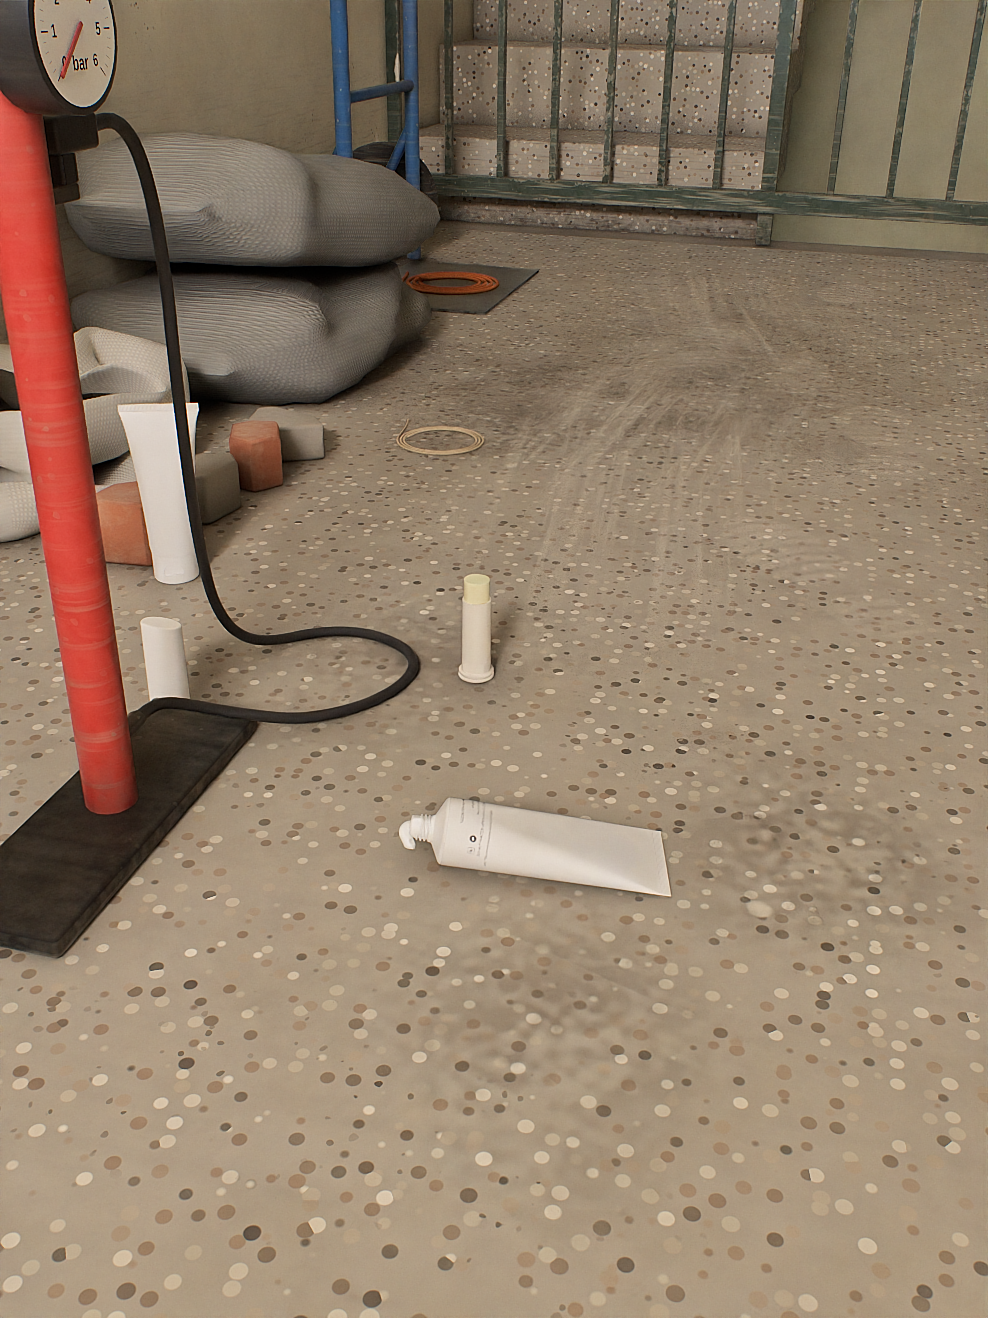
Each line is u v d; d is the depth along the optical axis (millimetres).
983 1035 641
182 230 1421
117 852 741
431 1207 547
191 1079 608
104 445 1218
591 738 887
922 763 865
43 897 704
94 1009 648
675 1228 540
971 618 1064
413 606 1068
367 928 706
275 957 685
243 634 957
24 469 1144
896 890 743
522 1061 621
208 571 892
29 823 765
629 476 1356
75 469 676
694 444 1453
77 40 578
